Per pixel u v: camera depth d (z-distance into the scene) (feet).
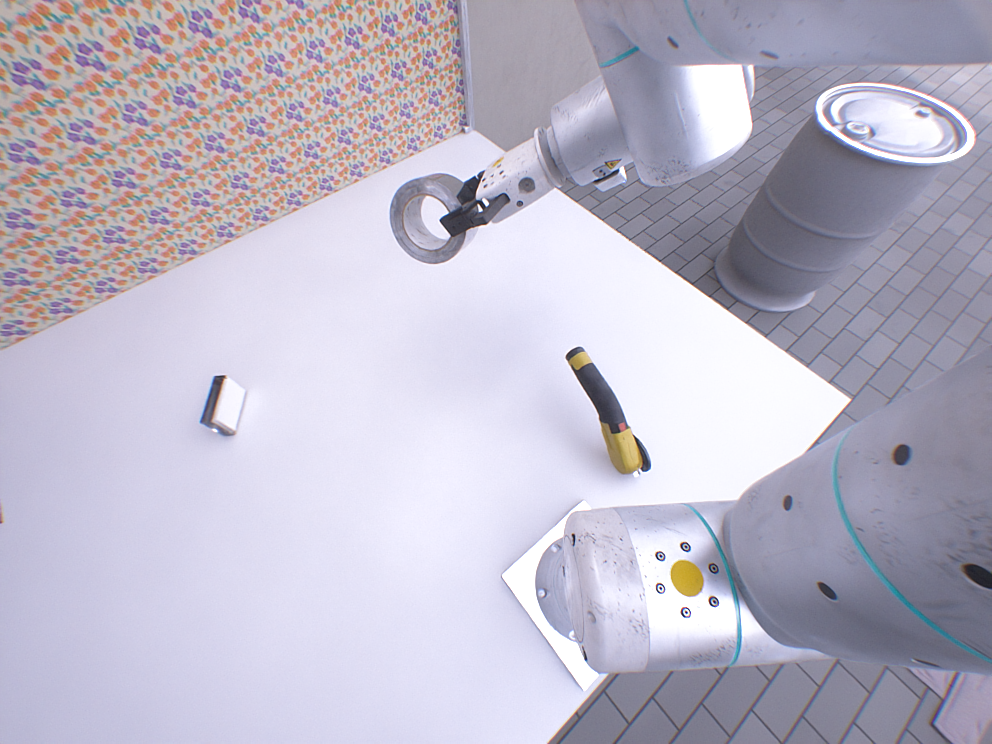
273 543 2.320
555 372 2.842
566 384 2.792
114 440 2.656
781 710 3.789
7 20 2.091
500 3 5.021
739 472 2.466
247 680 2.005
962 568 0.418
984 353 0.438
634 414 2.671
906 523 0.462
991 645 0.436
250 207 3.486
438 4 3.342
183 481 2.510
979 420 0.396
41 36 2.193
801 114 8.692
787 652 0.924
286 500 2.439
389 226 3.625
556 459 2.530
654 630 0.901
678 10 0.601
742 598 0.911
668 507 1.107
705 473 2.467
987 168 7.663
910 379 5.480
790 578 0.661
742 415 2.651
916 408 0.482
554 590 1.789
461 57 3.769
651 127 1.118
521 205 1.684
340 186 3.882
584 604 0.952
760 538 0.726
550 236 3.519
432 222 3.640
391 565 2.250
